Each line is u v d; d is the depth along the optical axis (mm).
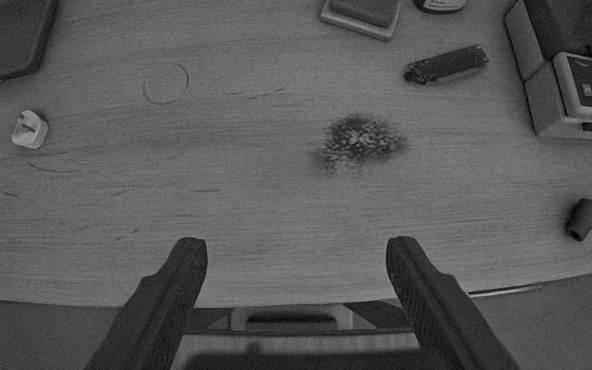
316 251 446
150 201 455
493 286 439
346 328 1154
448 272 442
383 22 460
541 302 1307
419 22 496
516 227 450
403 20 496
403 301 132
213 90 477
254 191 457
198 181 459
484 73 484
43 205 454
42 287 437
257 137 467
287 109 473
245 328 1057
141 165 462
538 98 443
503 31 497
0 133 471
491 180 460
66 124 471
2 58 487
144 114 473
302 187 458
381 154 464
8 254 443
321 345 399
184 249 142
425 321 108
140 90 478
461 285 439
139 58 486
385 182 459
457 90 479
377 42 489
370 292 439
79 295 436
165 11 498
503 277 440
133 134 468
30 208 453
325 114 472
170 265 130
